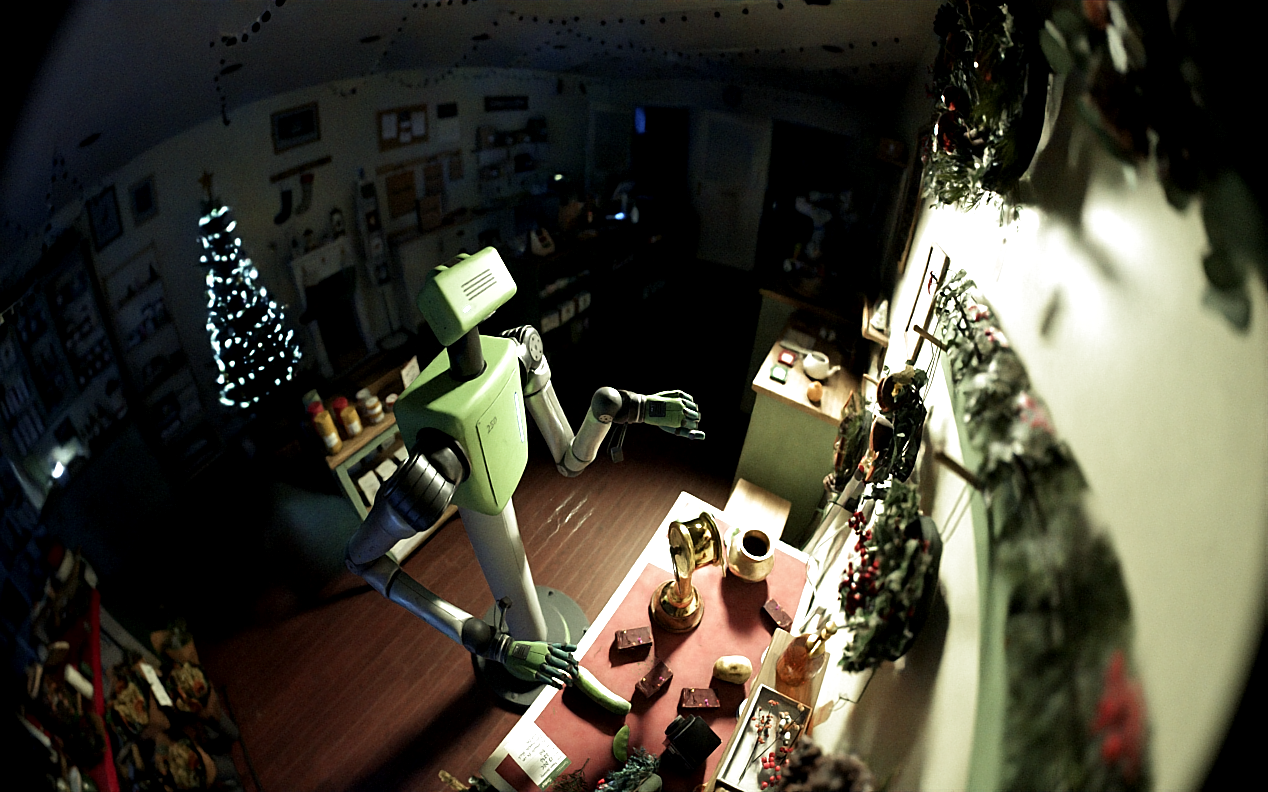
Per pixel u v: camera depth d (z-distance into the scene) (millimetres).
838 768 197
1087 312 165
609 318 3507
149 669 454
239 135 1544
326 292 2817
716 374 3230
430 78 2828
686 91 4523
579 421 2713
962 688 210
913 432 552
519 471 900
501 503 826
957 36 329
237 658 1096
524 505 2145
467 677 1394
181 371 1575
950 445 461
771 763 472
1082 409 164
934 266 768
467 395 669
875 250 2427
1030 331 276
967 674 213
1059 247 214
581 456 1028
